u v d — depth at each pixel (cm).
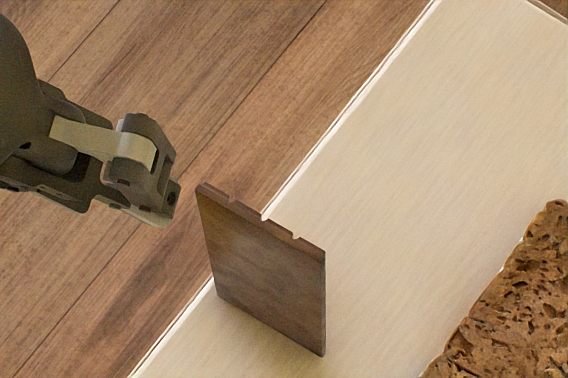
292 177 90.9
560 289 85.8
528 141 90.6
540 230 86.9
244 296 84.5
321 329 81.3
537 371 84.3
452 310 87.1
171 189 64.5
